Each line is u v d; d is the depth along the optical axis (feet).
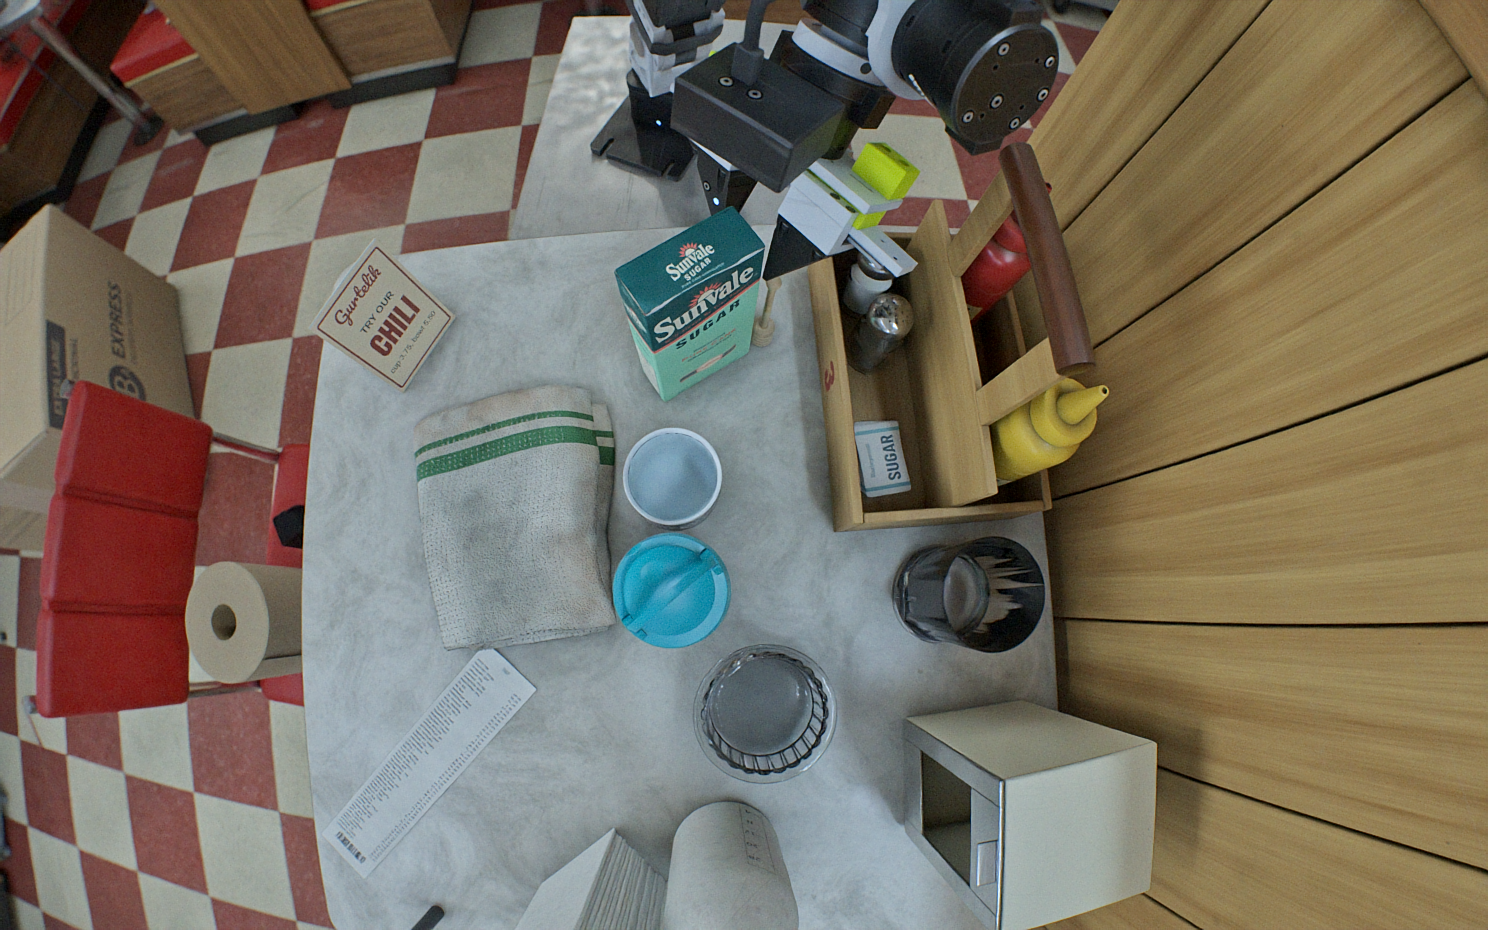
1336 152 0.603
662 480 1.617
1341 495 0.685
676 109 0.818
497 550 1.524
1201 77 0.862
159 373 3.881
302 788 3.604
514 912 1.373
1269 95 0.706
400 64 4.570
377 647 1.535
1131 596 1.284
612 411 1.692
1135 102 1.079
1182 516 1.105
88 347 3.071
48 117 4.185
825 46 0.841
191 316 4.454
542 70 5.022
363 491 1.633
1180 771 1.033
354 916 1.342
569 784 1.466
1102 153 1.248
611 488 1.632
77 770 3.464
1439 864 0.396
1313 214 0.681
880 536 1.622
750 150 0.799
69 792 3.402
